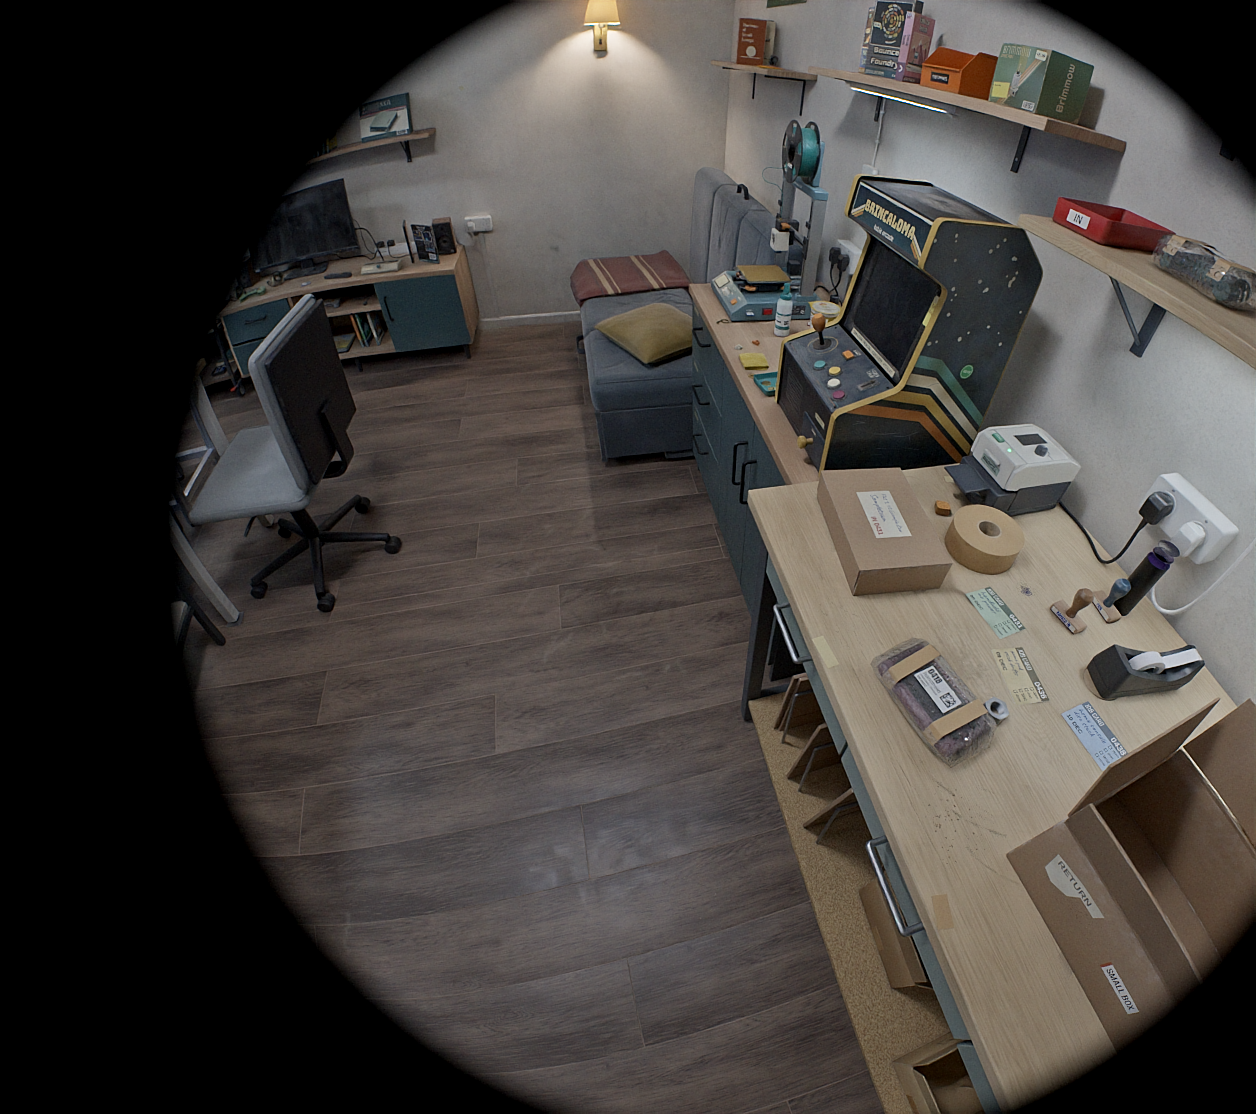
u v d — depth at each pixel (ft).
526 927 3.709
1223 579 2.328
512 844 4.111
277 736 4.351
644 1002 3.475
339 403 4.931
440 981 3.332
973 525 2.910
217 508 4.262
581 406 8.509
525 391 8.666
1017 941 1.669
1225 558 2.473
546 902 3.853
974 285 2.823
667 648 5.583
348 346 8.418
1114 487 3.075
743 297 5.187
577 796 4.455
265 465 4.718
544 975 3.502
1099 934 1.468
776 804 4.606
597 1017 3.363
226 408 7.707
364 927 3.462
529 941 3.645
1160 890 1.787
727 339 4.929
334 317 8.854
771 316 5.273
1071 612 2.642
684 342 6.914
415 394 8.344
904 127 4.296
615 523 6.768
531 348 9.700
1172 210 2.362
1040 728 2.260
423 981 3.302
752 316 5.211
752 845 4.348
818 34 5.280
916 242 2.712
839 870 3.871
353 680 4.878
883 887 2.038
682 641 5.662
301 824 3.879
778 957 3.784
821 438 3.470
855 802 3.413
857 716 2.220
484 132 7.776
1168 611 2.637
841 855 3.949
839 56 4.996
